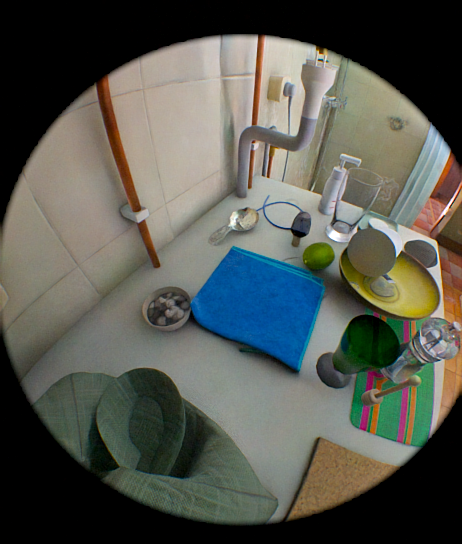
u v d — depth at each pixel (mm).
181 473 204
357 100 1119
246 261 444
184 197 463
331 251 416
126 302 378
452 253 1904
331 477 224
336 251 493
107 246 345
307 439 260
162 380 241
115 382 231
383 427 266
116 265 379
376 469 226
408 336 358
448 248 1929
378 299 388
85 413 184
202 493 132
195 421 226
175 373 307
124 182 287
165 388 238
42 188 219
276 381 307
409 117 1021
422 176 1031
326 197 552
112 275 380
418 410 277
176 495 127
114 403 222
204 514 119
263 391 298
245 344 324
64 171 234
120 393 232
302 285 410
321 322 373
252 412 280
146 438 233
